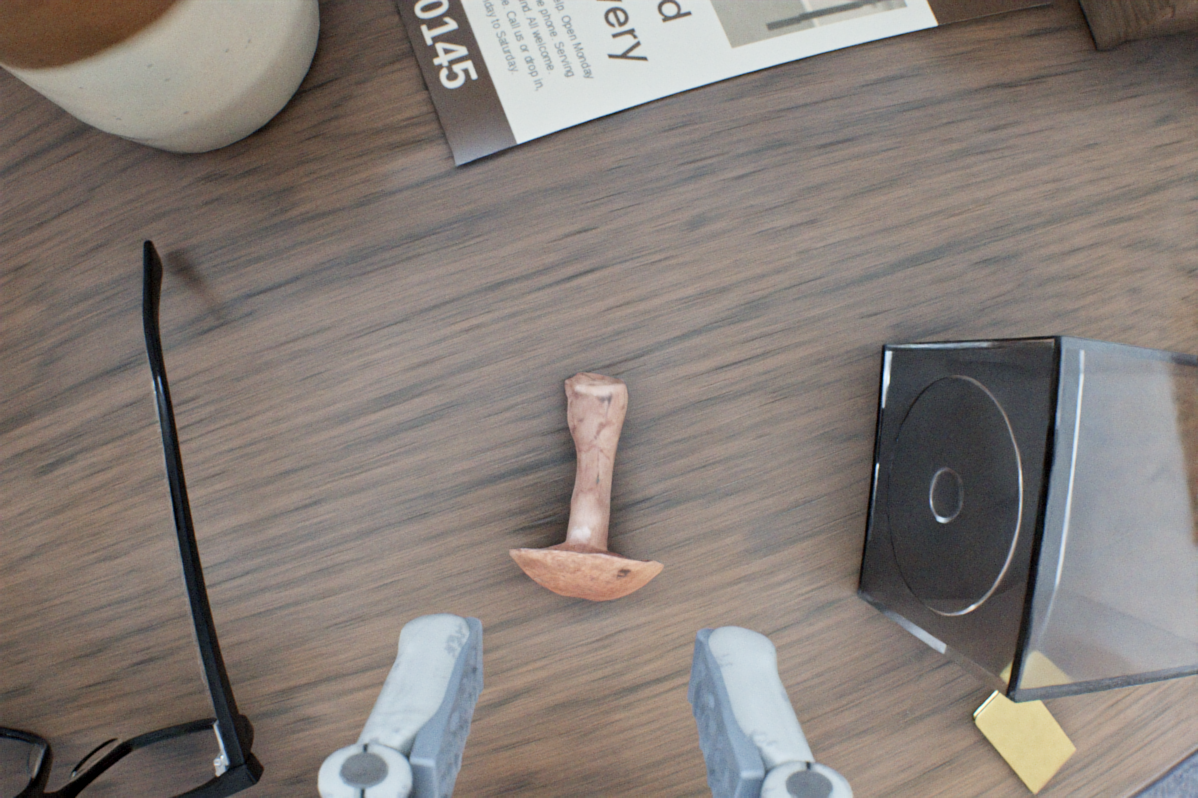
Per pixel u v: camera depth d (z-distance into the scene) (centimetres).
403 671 10.3
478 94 18.0
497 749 19.3
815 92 19.3
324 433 18.2
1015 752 21.1
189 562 14.5
